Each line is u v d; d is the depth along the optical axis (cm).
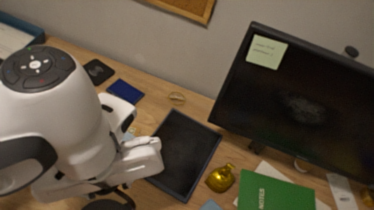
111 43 105.9
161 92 103.0
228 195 84.8
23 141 31.5
